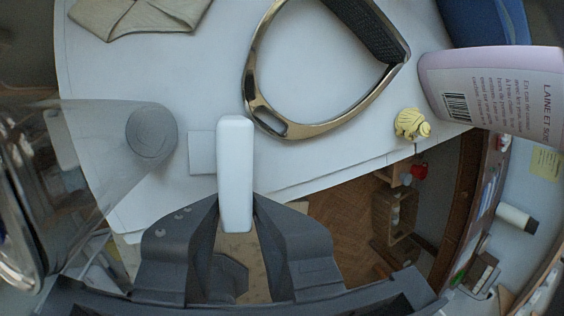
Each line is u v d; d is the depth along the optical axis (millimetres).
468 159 488
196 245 74
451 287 694
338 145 204
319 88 182
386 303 59
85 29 108
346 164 214
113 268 864
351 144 208
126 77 138
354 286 1538
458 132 265
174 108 158
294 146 194
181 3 123
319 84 181
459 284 761
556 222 227
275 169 196
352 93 191
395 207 1225
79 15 95
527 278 333
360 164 226
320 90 183
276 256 103
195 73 154
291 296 61
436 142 253
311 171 206
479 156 439
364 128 206
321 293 58
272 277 94
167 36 137
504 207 499
